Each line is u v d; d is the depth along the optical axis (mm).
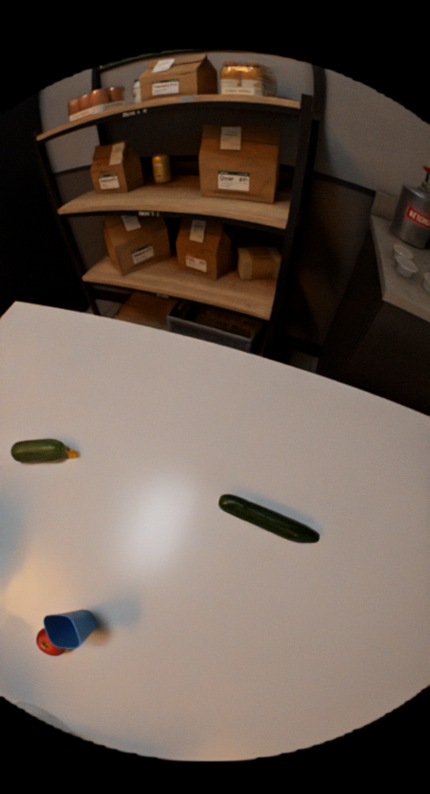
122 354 656
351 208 755
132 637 363
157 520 474
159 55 259
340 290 1098
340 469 508
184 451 537
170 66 286
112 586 411
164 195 724
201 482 507
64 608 381
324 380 608
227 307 964
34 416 580
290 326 1421
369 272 696
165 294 1023
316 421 560
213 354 648
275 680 311
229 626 376
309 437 544
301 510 475
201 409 580
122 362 645
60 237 1253
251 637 363
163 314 1438
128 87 477
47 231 1143
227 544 451
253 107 342
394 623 337
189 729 242
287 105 309
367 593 383
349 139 511
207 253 929
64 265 1390
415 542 418
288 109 320
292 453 529
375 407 572
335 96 355
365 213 743
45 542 445
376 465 507
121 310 1470
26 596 383
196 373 623
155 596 405
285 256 695
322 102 409
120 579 419
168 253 1098
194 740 217
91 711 247
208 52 245
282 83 381
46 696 246
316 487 494
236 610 391
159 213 708
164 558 440
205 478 511
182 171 863
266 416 569
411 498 465
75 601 391
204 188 677
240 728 241
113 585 412
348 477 499
